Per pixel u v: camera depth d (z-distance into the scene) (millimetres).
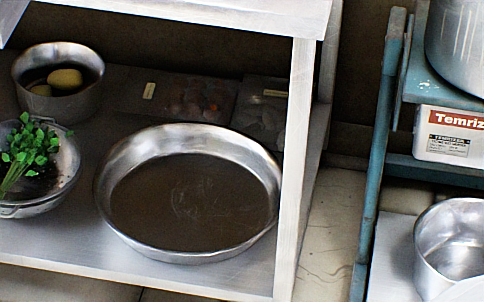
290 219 2227
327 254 2734
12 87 2837
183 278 2403
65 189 2425
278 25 1942
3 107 2781
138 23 2859
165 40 2876
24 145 2517
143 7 1970
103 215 2434
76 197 2566
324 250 2743
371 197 2521
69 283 2642
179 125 2658
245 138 2633
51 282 2642
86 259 2433
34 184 2571
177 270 2419
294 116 2073
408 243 2512
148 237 2479
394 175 2888
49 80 2808
